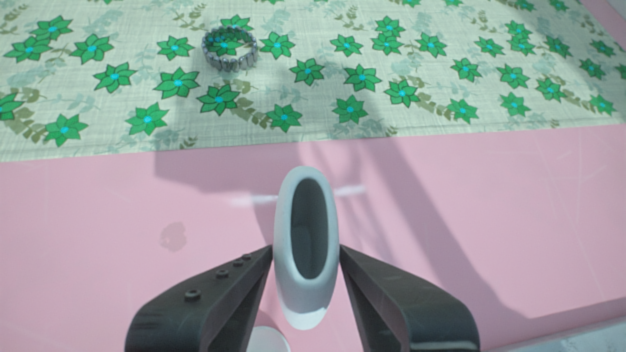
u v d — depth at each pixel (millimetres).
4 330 181
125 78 288
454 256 241
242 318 100
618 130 340
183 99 284
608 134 334
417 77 338
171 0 354
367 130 291
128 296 199
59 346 181
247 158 262
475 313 221
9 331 181
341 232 240
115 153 248
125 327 191
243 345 94
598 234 267
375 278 87
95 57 297
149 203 232
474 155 295
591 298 237
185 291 75
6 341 178
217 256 219
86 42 306
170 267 212
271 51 330
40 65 284
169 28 330
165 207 232
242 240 227
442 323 63
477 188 276
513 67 370
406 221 251
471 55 371
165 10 344
